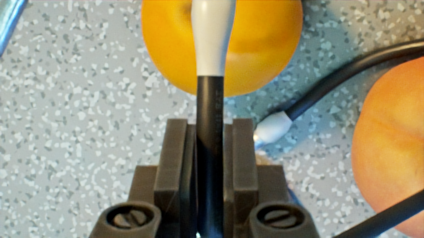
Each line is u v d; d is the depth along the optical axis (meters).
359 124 0.323
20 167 0.392
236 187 0.150
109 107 0.379
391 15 0.355
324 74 0.364
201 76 0.177
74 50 0.375
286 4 0.308
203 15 0.175
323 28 0.360
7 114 0.386
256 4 0.299
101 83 0.377
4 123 0.387
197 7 0.176
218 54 0.176
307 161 0.375
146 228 0.141
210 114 0.176
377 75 0.362
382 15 0.355
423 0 0.352
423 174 0.294
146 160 0.384
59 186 0.392
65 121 0.384
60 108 0.382
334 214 0.379
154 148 0.382
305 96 0.359
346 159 0.372
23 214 0.397
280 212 0.147
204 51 0.176
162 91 0.375
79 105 0.381
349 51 0.361
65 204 0.394
